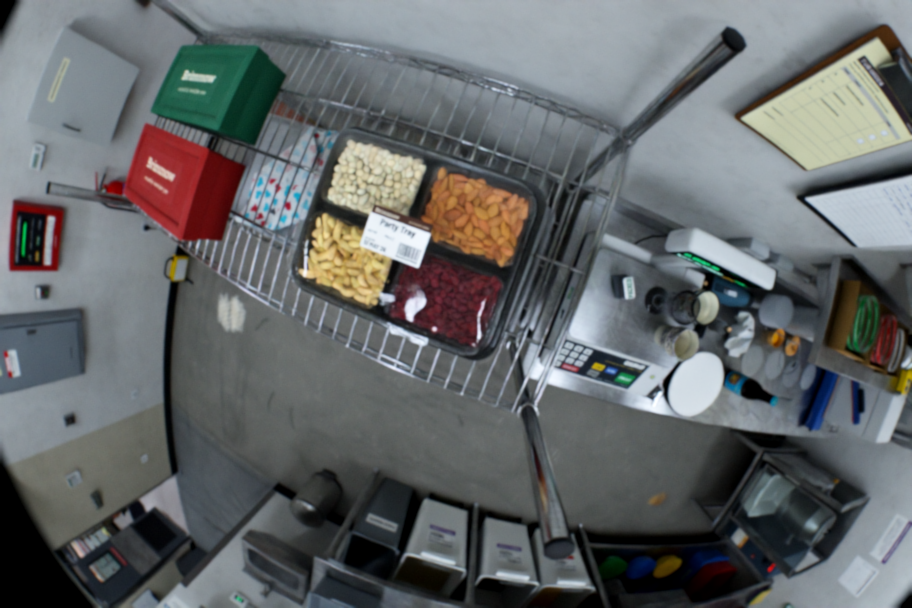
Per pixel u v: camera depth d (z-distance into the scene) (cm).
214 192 39.6
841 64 14.5
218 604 49.4
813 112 21.9
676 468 177.2
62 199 61.1
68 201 66.0
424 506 155.9
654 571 140.2
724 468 177.2
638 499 176.2
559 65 41.6
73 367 66.9
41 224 45.3
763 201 50.2
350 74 67.2
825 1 11.8
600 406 178.7
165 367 168.1
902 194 19.2
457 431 177.4
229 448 173.8
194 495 169.9
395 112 86.3
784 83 23.6
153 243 144.9
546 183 104.9
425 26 41.6
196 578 55.5
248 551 88.8
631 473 177.0
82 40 36.4
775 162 37.4
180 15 36.9
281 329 178.2
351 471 175.3
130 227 120.9
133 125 101.8
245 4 40.1
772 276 48.5
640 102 42.2
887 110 13.5
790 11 15.5
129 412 120.9
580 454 177.4
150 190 35.1
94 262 93.1
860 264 44.4
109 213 100.7
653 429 178.3
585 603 130.9
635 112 45.3
